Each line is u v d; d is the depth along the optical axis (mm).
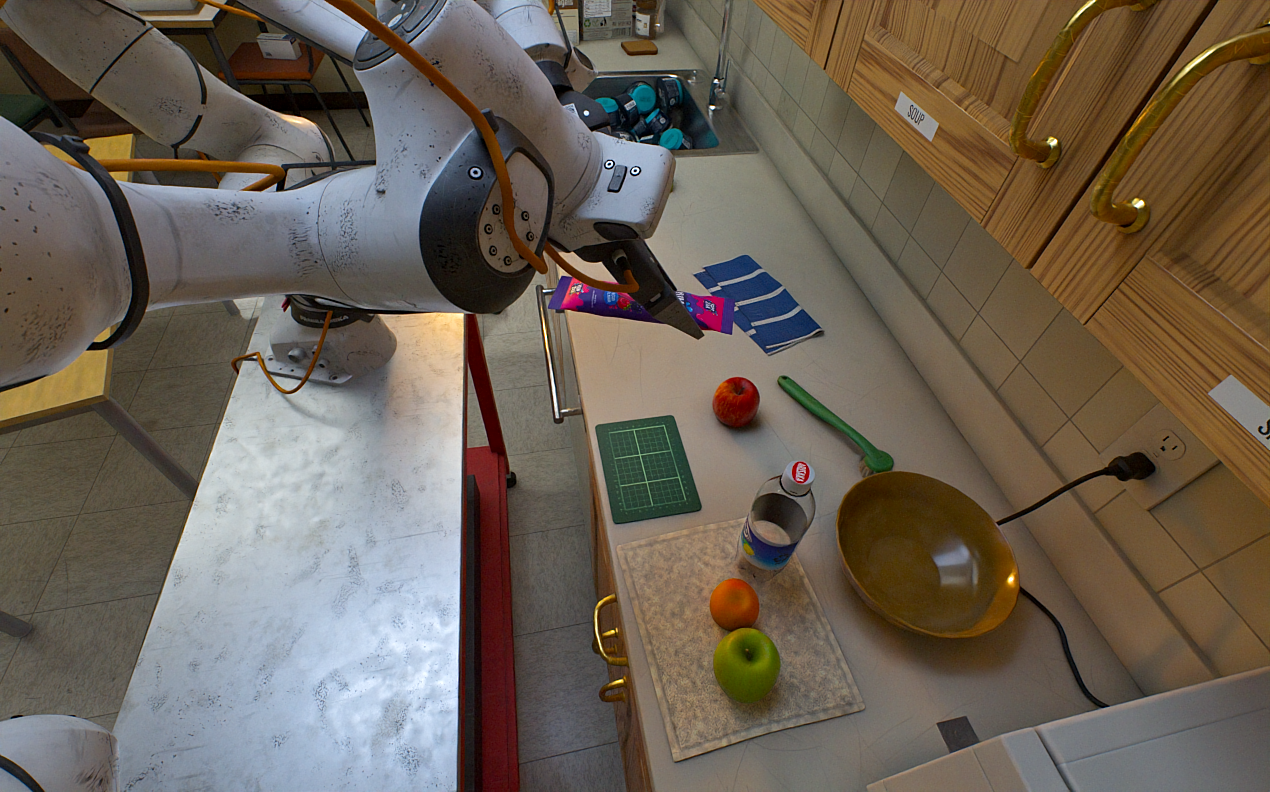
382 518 850
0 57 3045
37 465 1845
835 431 947
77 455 1877
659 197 400
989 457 902
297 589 776
